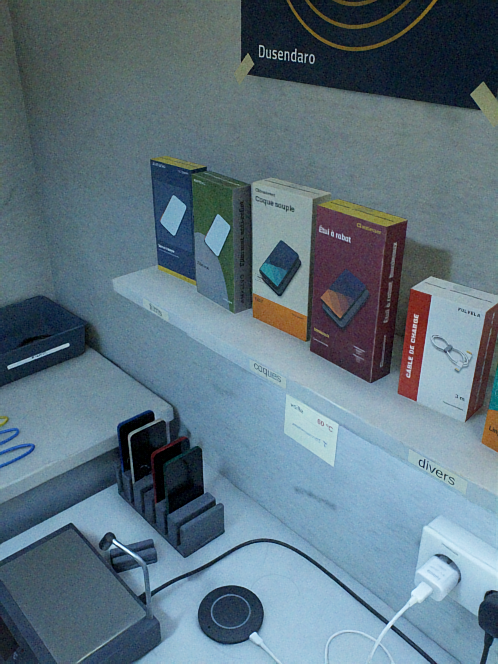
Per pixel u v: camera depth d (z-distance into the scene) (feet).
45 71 4.091
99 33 3.499
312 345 2.425
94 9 3.463
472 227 2.178
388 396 2.176
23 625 2.888
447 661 2.890
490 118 2.006
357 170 2.468
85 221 4.332
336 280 2.218
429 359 2.050
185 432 4.203
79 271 4.655
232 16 2.712
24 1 4.009
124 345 4.481
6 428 3.879
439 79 2.094
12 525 3.613
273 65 2.614
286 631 3.023
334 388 2.221
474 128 2.064
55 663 2.727
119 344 4.536
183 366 3.951
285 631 3.023
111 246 4.166
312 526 3.445
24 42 4.179
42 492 3.672
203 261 2.805
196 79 3.013
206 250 2.759
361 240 2.073
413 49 2.129
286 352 2.442
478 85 2.004
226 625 3.014
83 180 4.170
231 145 2.972
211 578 3.292
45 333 4.924
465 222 2.192
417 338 2.053
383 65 2.232
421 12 2.068
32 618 2.901
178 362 3.983
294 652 2.928
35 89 4.272
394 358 2.399
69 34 3.734
